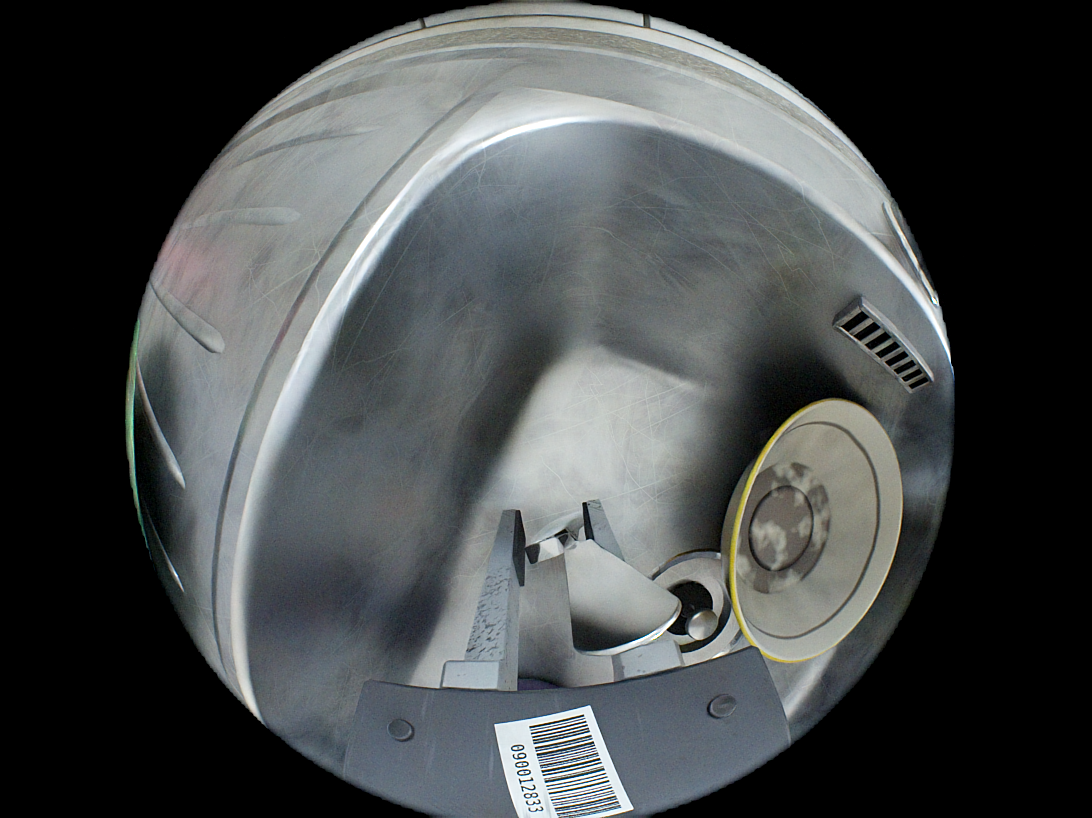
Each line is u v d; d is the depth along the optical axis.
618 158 0.093
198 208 0.108
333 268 0.069
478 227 0.103
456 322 0.122
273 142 0.105
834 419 0.152
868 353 0.103
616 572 0.073
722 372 0.194
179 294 0.088
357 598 0.117
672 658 0.075
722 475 0.209
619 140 0.085
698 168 0.084
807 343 0.132
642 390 0.220
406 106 0.093
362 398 0.087
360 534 0.108
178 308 0.082
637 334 0.201
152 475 0.072
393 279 0.080
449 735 0.051
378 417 0.098
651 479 0.212
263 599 0.063
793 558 0.181
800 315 0.119
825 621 0.134
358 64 0.116
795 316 0.122
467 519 0.204
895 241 0.063
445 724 0.053
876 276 0.074
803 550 0.181
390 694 0.060
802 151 0.071
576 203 0.115
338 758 0.112
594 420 0.221
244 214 0.086
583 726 0.052
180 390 0.076
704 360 0.193
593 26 0.098
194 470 0.070
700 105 0.076
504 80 0.082
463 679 0.077
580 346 0.219
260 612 0.062
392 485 0.120
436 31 0.112
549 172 0.098
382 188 0.073
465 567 0.205
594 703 0.057
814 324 0.118
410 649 0.188
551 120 0.079
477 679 0.077
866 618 0.148
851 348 0.114
